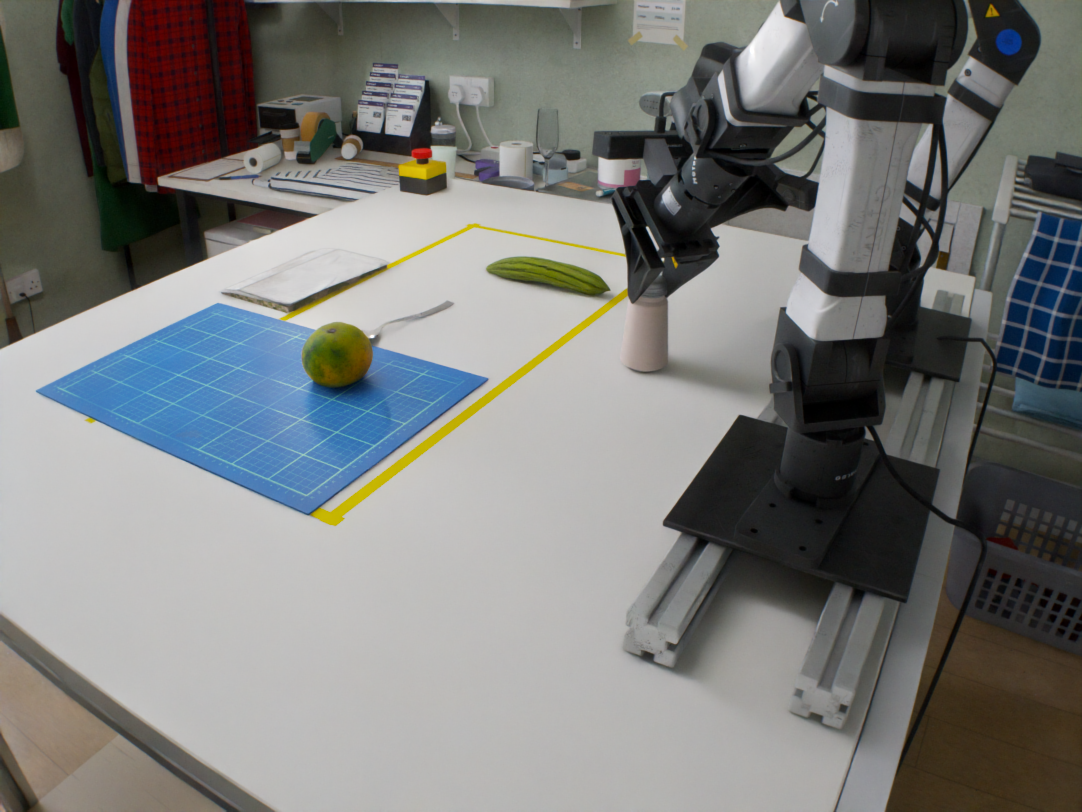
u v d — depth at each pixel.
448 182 1.731
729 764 0.524
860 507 0.691
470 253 1.352
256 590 0.664
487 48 2.494
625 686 0.584
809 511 0.670
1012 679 1.728
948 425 0.905
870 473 0.733
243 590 0.664
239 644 0.612
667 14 2.171
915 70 0.539
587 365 1.014
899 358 0.926
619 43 2.278
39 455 0.827
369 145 2.655
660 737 0.545
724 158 0.769
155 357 1.020
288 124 2.532
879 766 0.520
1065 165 1.532
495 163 2.401
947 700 1.689
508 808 0.497
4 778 1.120
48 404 0.920
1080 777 1.479
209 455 0.830
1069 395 1.678
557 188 2.101
